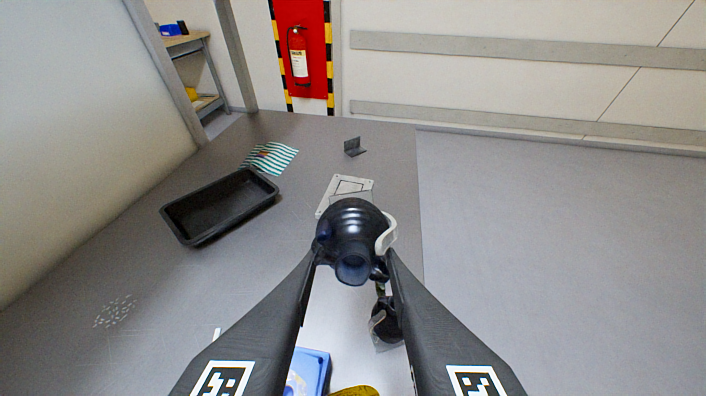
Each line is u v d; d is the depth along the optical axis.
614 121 2.411
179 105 0.718
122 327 0.389
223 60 2.666
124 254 0.490
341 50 2.391
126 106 0.583
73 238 0.514
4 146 0.404
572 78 2.219
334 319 0.405
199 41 2.421
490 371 0.089
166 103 0.686
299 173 0.705
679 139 2.405
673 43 1.936
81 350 0.364
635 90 2.200
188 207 0.574
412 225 0.565
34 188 0.445
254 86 2.817
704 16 1.803
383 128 0.930
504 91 2.394
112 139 0.562
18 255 0.437
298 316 0.124
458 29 2.113
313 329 0.393
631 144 2.537
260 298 0.429
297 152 0.789
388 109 2.710
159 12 2.437
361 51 2.366
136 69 0.594
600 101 2.310
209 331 0.387
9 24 0.392
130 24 0.567
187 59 2.729
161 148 0.689
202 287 0.442
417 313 0.117
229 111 3.007
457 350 0.097
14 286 0.437
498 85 2.366
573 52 2.071
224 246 0.509
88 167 0.523
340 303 0.425
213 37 2.515
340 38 2.299
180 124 0.742
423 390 0.089
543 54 2.117
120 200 0.598
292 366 0.310
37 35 0.424
